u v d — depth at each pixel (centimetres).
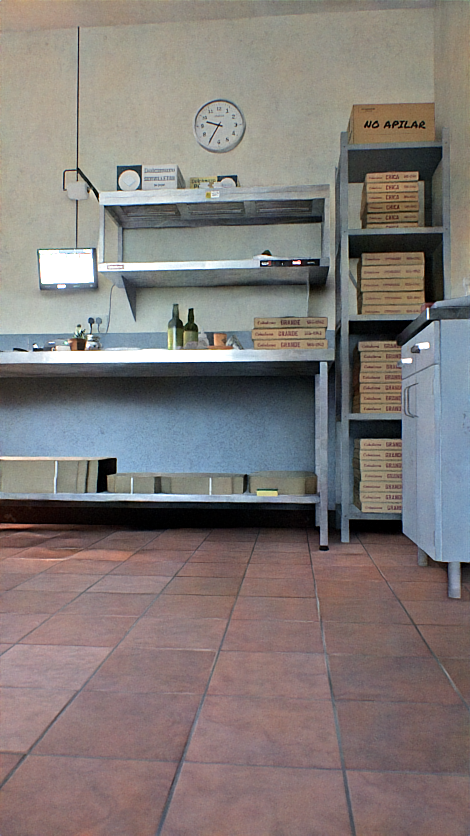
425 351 208.6
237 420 349.7
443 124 324.4
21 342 362.1
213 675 133.3
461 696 123.3
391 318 300.1
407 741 104.7
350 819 83.8
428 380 204.1
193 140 356.4
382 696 122.7
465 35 283.2
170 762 97.9
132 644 152.8
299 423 346.6
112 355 285.3
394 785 91.6
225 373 334.5
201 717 113.5
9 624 168.7
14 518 359.6
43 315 361.4
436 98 340.0
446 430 195.1
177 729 108.8
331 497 343.9
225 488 285.0
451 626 167.7
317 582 217.4
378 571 235.2
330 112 349.8
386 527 340.8
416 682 129.7
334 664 139.8
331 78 350.3
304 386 346.9
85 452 357.0
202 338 352.8
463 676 132.9
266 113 353.0
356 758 99.2
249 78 354.5
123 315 357.2
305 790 90.2
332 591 205.0
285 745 103.3
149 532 327.7
